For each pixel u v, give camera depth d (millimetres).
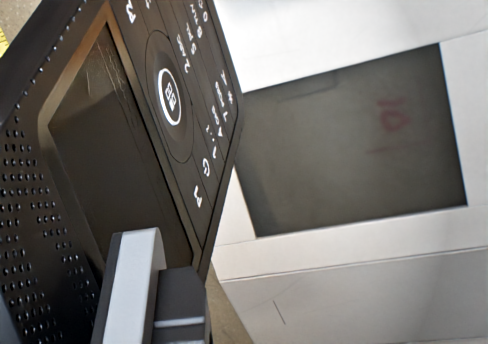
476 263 567
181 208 152
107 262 110
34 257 105
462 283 586
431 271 583
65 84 121
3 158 103
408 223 563
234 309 699
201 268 155
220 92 186
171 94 158
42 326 103
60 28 124
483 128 509
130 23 147
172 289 109
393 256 581
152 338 102
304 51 521
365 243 584
